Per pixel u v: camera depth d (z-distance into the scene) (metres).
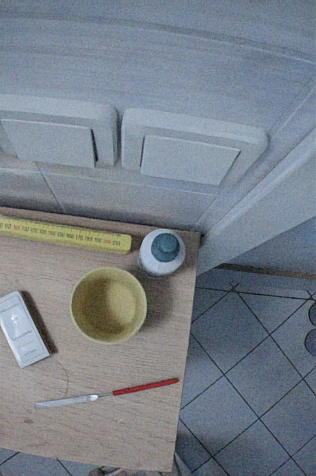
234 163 0.248
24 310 0.421
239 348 1.313
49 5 0.136
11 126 0.226
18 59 0.174
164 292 0.455
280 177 0.250
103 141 0.239
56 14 0.142
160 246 0.339
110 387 0.430
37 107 0.208
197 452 1.237
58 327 0.438
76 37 0.156
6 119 0.220
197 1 0.128
